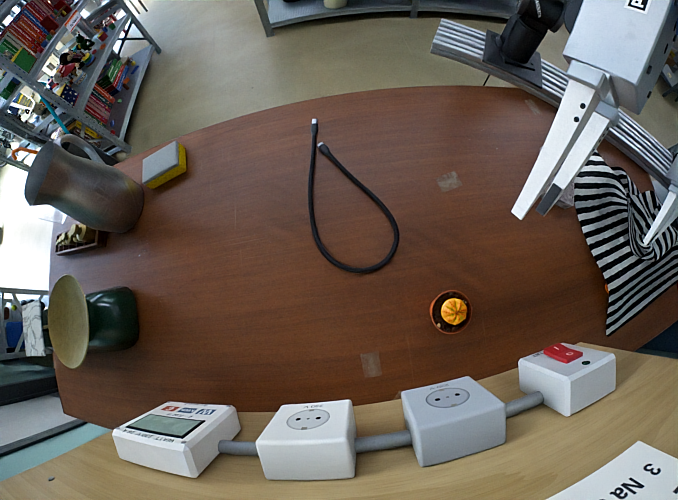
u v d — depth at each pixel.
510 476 0.121
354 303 0.340
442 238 0.350
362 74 1.438
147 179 0.359
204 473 0.166
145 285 0.360
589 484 0.079
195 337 0.341
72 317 0.252
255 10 1.674
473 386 0.216
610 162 0.358
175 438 0.171
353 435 0.206
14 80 0.500
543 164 0.138
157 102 1.527
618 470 0.075
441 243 0.348
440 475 0.147
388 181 0.368
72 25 0.679
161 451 0.157
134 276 0.364
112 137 1.256
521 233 0.345
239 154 0.389
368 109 0.392
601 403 0.150
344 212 0.363
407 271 0.344
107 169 0.299
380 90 0.399
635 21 0.054
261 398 0.322
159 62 1.638
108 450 0.166
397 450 0.195
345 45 1.501
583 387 0.158
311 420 0.207
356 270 0.340
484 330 0.324
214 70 1.536
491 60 0.365
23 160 0.954
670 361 0.136
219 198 0.377
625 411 0.121
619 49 0.071
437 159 0.371
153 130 1.472
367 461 0.185
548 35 1.512
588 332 0.310
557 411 0.172
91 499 0.088
